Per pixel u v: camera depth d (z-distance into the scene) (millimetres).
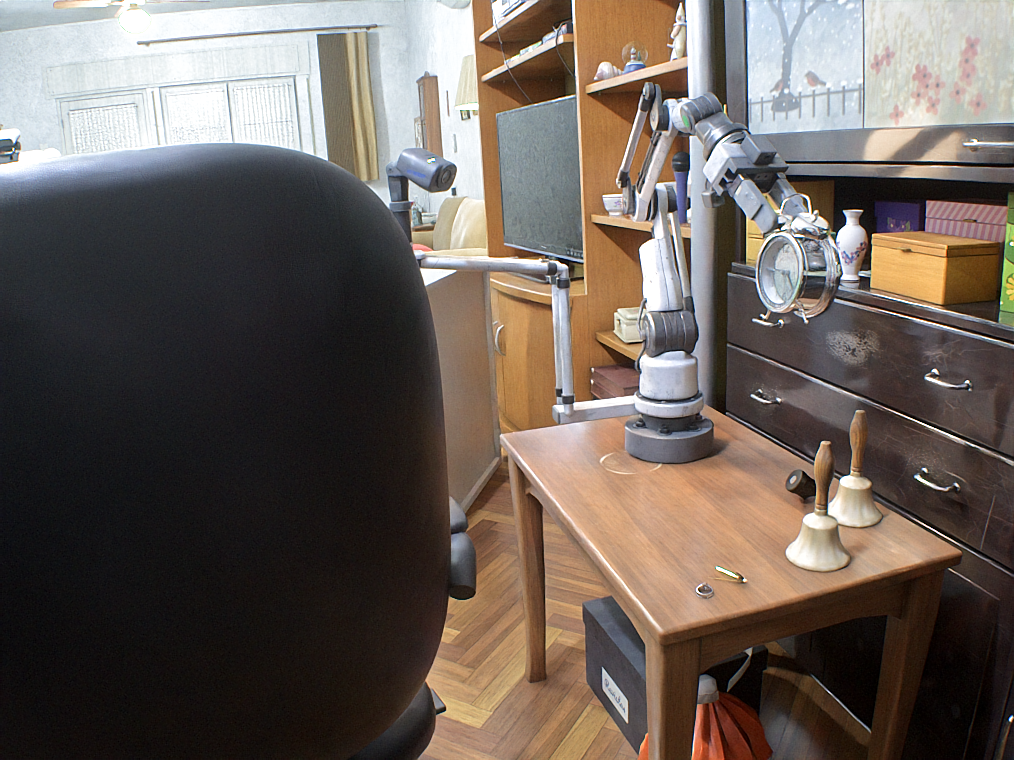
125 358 510
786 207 980
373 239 609
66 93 6859
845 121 1185
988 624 1005
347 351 606
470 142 5466
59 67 6772
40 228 470
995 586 992
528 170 2973
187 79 7123
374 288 614
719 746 1121
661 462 1319
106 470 525
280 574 625
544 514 2425
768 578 939
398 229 640
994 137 902
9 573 520
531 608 1568
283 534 615
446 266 1204
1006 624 976
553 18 2773
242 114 7328
